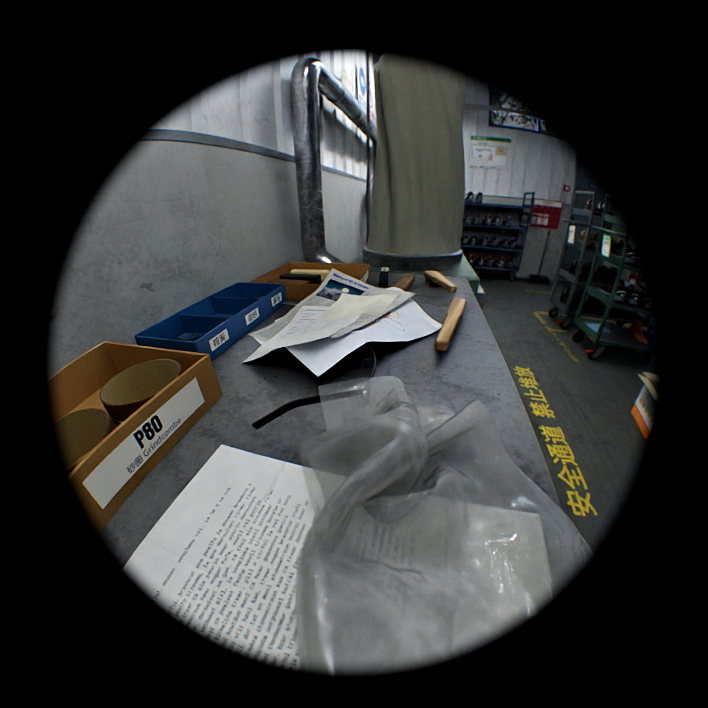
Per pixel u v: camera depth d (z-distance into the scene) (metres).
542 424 1.439
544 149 3.318
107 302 0.381
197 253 0.555
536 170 3.509
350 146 1.541
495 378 0.359
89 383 0.324
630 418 1.419
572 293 2.325
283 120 0.780
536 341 2.310
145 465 0.228
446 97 0.838
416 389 0.342
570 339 2.344
